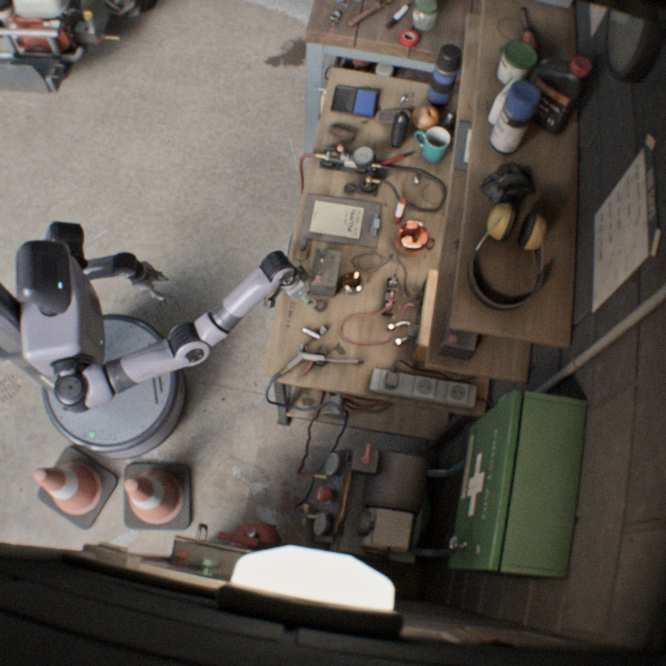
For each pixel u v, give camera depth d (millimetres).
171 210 3103
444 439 2597
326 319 2150
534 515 1186
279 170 3186
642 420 998
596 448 1166
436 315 1742
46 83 2982
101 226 3066
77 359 1830
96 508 2664
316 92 2745
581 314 1388
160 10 3477
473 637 868
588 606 1023
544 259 1472
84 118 3244
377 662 517
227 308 1844
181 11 3477
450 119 2343
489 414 1418
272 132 3249
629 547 935
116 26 3436
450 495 2416
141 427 2539
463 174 1871
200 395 2851
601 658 689
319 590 731
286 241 3077
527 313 1432
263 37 3431
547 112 1520
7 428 2764
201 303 2973
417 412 2663
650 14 704
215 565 1171
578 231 1495
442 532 2412
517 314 1430
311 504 2734
